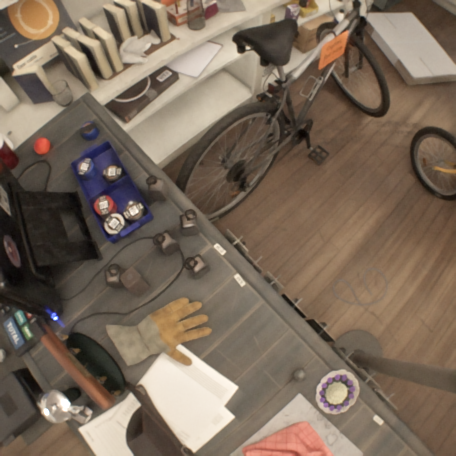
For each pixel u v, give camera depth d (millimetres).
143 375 716
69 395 610
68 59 1007
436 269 1706
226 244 830
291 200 1829
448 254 1738
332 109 2062
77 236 827
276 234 1760
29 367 702
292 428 655
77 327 747
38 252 659
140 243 826
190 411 689
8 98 1008
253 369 728
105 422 669
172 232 838
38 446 1328
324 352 743
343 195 1848
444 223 1807
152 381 711
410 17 2392
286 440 633
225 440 667
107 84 1088
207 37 1191
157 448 542
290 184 1862
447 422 1403
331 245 1745
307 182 1870
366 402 700
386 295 1655
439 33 2497
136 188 827
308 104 1555
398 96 2144
